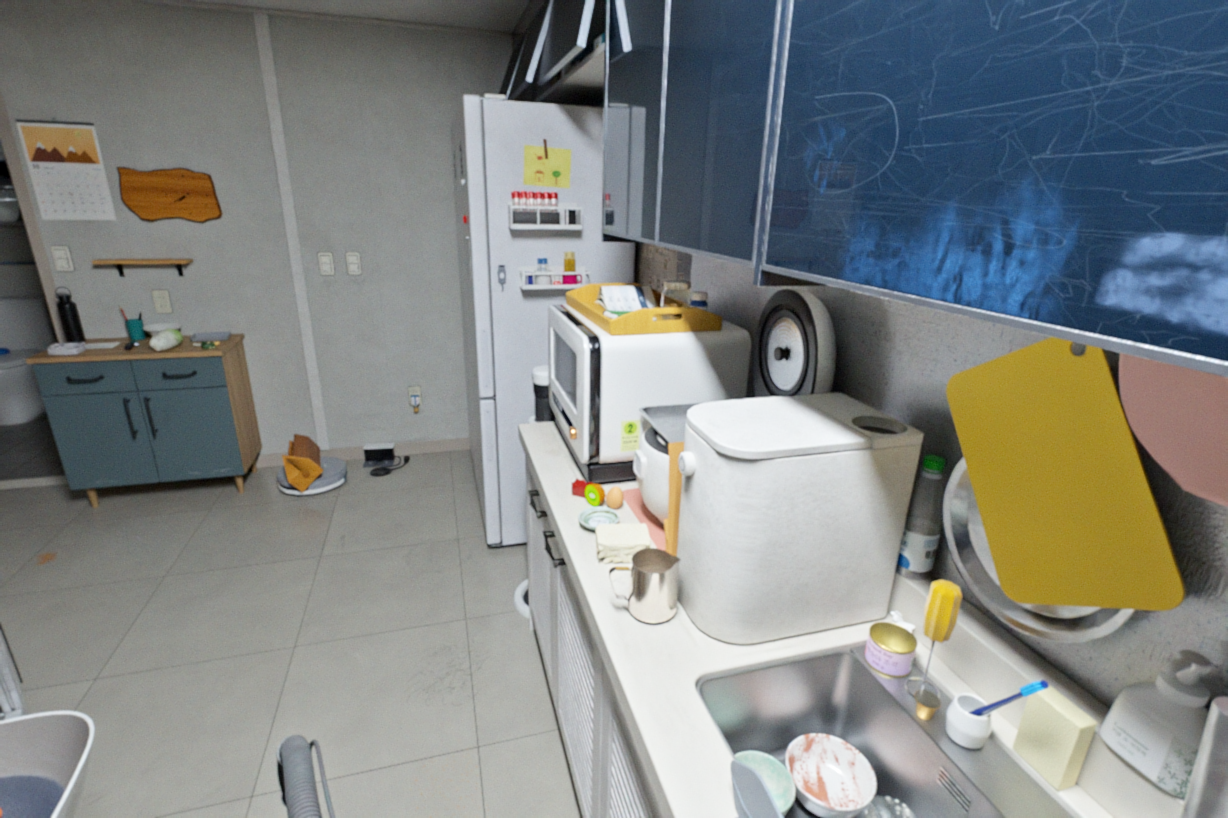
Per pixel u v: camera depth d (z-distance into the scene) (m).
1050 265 0.509
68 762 1.145
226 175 3.075
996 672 0.920
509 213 2.269
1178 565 0.732
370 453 3.663
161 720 1.871
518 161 2.273
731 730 1.040
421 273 3.489
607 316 1.623
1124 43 0.444
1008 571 0.909
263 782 1.684
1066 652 0.875
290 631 2.261
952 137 0.594
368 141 3.201
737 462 0.939
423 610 2.393
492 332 2.464
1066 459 0.812
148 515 3.028
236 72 2.951
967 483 0.993
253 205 3.150
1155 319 0.438
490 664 2.127
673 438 1.374
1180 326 0.424
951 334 1.029
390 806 1.628
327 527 2.962
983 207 0.567
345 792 1.662
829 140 0.773
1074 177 0.485
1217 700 0.438
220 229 3.143
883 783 0.998
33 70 2.743
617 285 1.906
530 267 2.409
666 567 1.140
